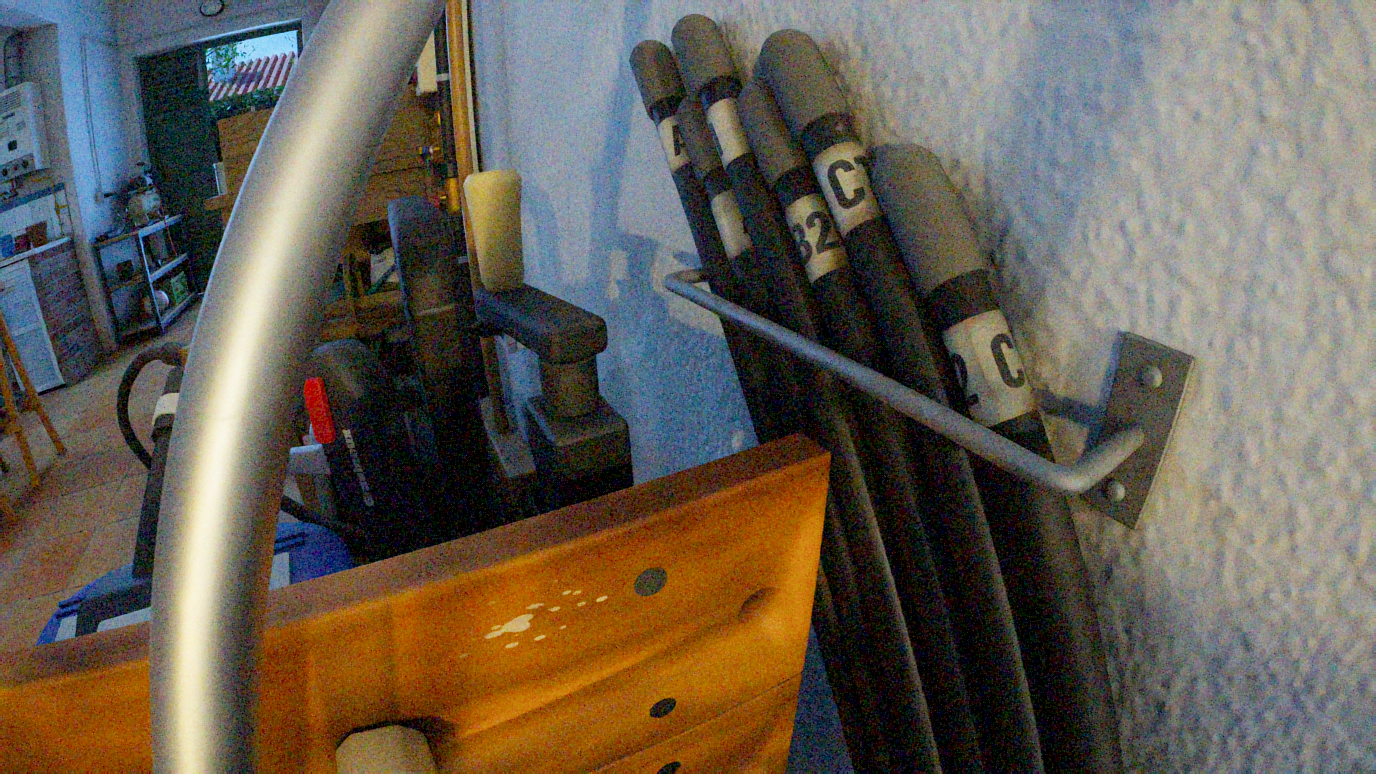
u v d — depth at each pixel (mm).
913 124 204
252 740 77
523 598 168
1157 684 152
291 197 78
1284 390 108
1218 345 124
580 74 484
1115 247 147
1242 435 121
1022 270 180
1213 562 133
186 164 3651
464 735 177
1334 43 72
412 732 161
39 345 2179
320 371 322
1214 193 114
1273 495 114
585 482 216
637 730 221
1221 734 128
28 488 1412
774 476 201
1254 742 116
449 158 975
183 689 67
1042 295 175
